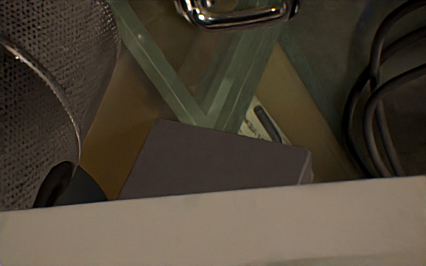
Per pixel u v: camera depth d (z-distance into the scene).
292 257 0.058
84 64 0.309
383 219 0.062
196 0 0.277
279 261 0.058
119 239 0.063
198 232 0.063
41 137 0.284
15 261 0.062
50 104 0.290
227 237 0.062
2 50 0.285
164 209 0.067
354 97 0.313
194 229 0.063
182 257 0.060
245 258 0.059
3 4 0.295
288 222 0.063
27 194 0.276
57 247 0.063
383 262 0.057
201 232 0.063
